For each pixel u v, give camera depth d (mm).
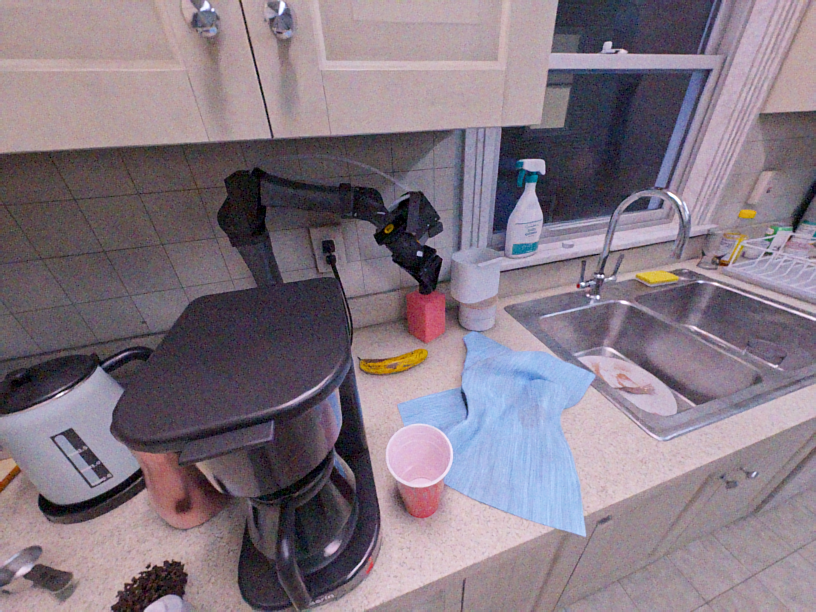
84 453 450
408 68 384
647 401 828
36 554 428
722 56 942
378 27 358
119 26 300
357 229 783
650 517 762
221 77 336
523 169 839
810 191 1291
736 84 952
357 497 451
